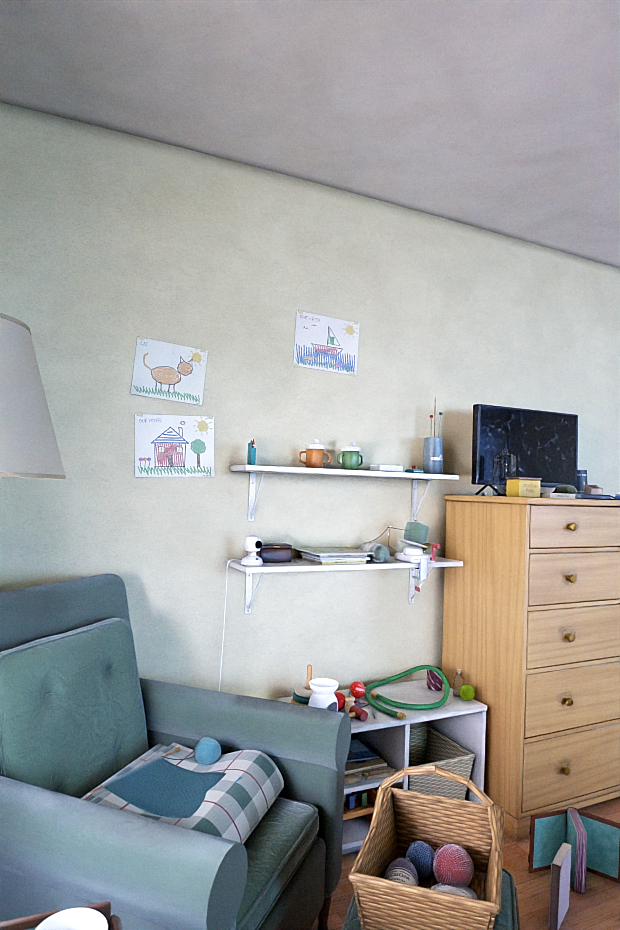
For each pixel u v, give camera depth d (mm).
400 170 2221
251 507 2191
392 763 2071
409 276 2513
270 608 2217
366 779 1982
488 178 2252
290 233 2285
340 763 1564
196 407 2116
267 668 2206
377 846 1214
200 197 2138
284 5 1458
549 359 2845
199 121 1954
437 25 1505
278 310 2257
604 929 1620
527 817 2077
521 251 2787
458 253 2627
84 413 1957
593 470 2955
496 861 1103
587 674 2219
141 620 2019
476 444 2371
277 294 2257
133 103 1865
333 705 2045
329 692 1975
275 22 1515
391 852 1298
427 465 2401
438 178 2268
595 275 2997
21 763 1277
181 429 2091
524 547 2105
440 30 1522
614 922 1648
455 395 2601
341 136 2016
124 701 1608
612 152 2037
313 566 2053
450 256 2608
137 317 2036
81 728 1451
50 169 1926
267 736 1587
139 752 1631
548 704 2132
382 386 2444
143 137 2053
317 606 2298
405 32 1534
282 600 2238
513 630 2132
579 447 2917
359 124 1945
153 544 2042
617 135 1938
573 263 2932
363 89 1769
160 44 1604
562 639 2167
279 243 2265
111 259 2003
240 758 1513
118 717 1576
